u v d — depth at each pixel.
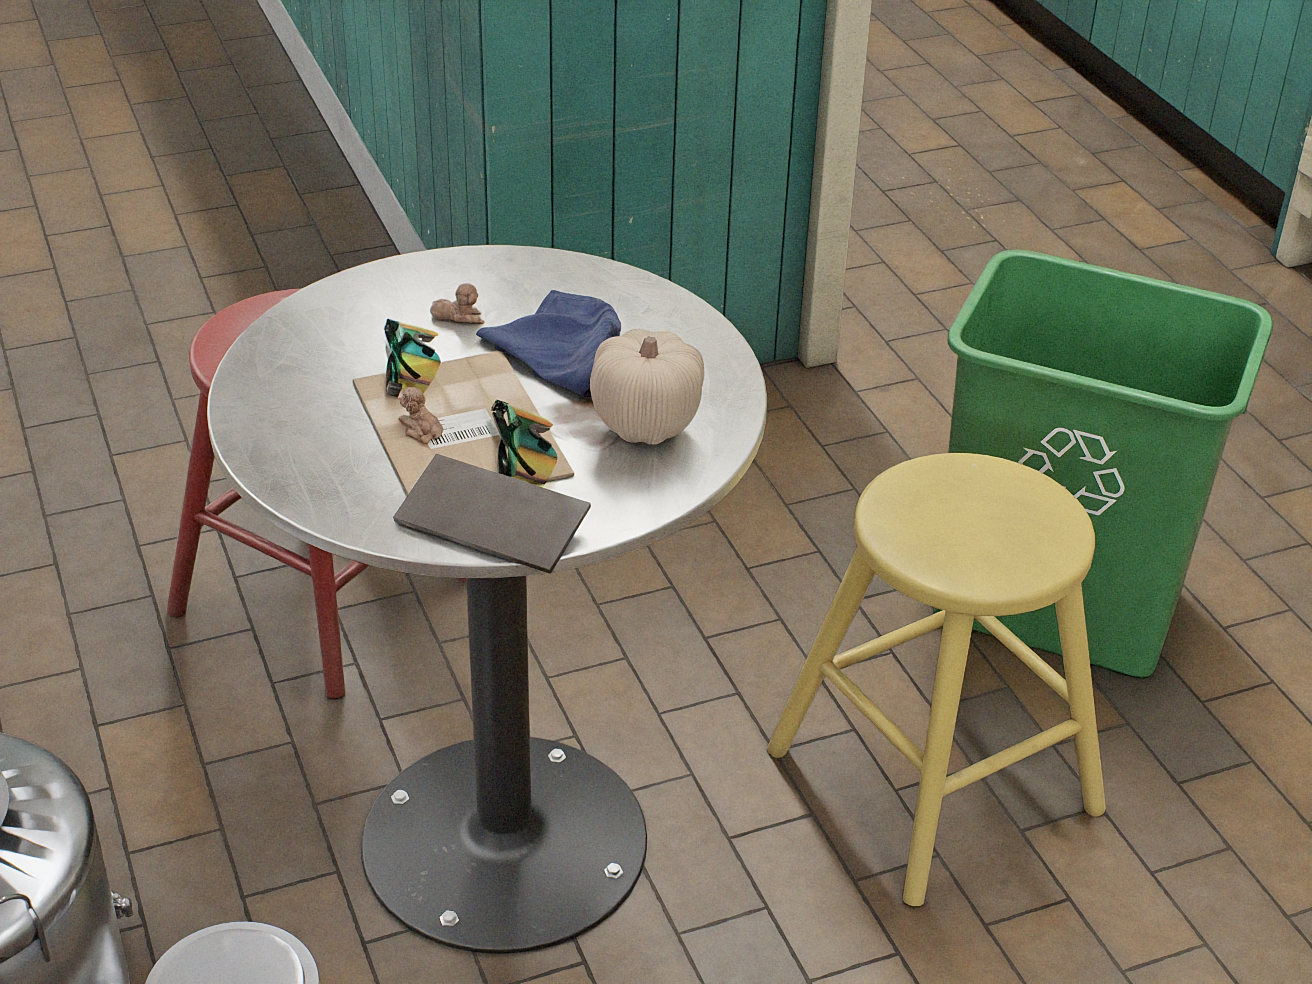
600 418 2.067
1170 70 4.029
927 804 2.416
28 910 2.049
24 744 2.244
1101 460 2.617
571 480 1.982
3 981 2.052
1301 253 3.739
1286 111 3.714
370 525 1.916
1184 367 2.784
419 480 1.938
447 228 3.323
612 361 1.975
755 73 3.081
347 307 2.226
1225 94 3.876
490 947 2.403
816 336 3.398
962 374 2.632
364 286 2.262
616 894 2.474
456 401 2.077
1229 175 4.017
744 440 2.044
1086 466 2.634
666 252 3.220
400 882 2.477
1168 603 2.729
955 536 2.363
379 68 3.550
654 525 1.928
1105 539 2.696
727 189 3.192
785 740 2.659
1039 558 2.332
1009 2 4.672
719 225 3.229
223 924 2.429
